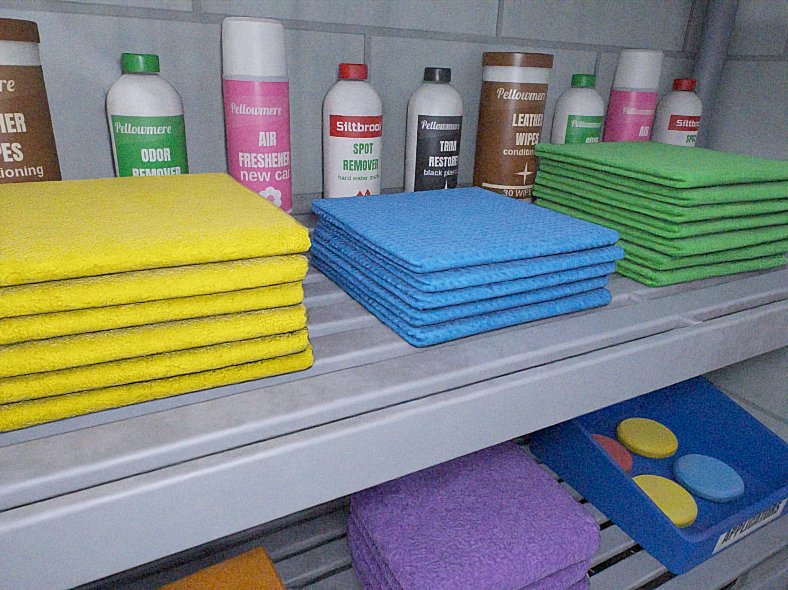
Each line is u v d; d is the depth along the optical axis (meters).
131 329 0.291
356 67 0.600
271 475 0.279
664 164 0.509
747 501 0.856
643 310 0.461
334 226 0.485
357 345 0.382
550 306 0.433
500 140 0.714
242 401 0.314
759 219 0.538
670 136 0.877
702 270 0.526
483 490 0.671
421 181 0.681
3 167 0.460
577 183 0.578
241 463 0.268
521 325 0.441
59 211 0.331
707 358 0.448
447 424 0.328
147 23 0.579
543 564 0.588
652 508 0.729
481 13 0.758
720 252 0.530
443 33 0.742
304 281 0.504
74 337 0.280
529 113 0.700
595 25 0.858
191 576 0.609
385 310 0.412
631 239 0.530
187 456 0.282
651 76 0.795
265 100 0.549
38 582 0.239
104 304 0.274
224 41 0.540
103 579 0.687
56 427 0.295
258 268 0.305
